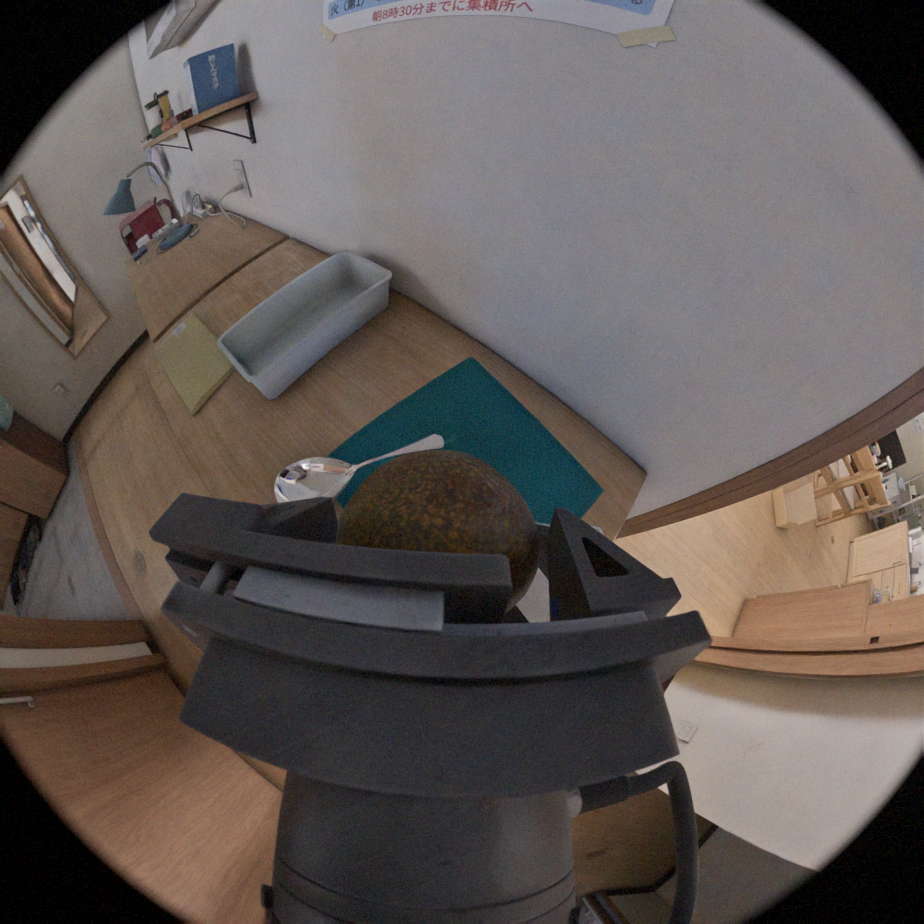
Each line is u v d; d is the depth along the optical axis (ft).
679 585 4.310
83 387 3.423
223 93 0.543
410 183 1.051
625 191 0.638
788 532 5.044
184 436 1.262
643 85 0.304
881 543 3.694
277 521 0.234
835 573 4.853
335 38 0.368
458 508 0.303
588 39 0.237
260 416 1.366
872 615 1.249
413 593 0.168
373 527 0.313
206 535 0.170
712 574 4.441
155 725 1.579
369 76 0.574
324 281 1.584
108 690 1.276
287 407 1.402
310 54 0.450
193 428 1.286
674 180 0.509
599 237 0.829
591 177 0.664
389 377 1.528
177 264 1.766
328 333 1.418
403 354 1.589
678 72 0.207
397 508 0.313
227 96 0.586
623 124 0.451
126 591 2.907
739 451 1.010
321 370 1.498
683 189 0.513
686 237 0.627
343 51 0.445
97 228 1.772
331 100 0.727
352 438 1.387
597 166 0.620
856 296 0.290
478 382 1.577
